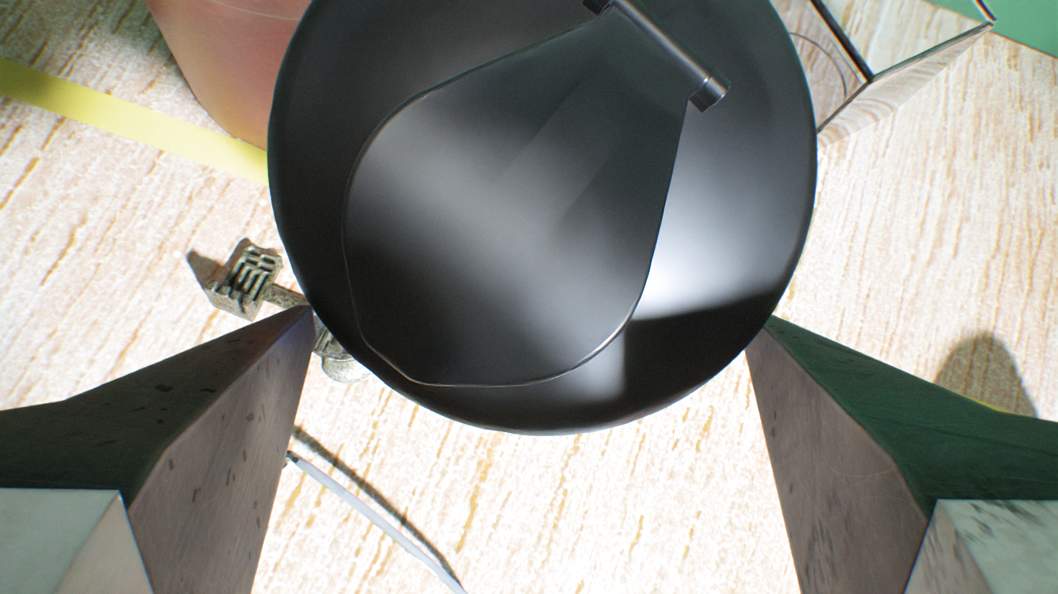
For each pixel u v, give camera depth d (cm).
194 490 8.4
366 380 32.3
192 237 32.8
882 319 37.9
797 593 33.1
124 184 32.9
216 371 9.9
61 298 31.0
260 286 32.4
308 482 30.7
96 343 30.8
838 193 39.7
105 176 32.8
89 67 34.2
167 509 7.8
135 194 32.8
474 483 31.9
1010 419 8.6
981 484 7.4
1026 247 40.9
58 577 6.1
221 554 9.2
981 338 38.7
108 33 34.8
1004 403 37.8
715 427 34.6
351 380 32.1
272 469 11.0
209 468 8.8
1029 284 40.2
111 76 34.2
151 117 34.0
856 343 37.2
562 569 31.5
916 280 39.0
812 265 38.1
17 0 34.5
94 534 6.5
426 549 30.8
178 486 8.0
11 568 6.1
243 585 9.9
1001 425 8.5
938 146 41.8
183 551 8.2
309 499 30.5
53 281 31.2
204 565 8.7
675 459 33.8
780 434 11.1
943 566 6.7
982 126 42.8
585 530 32.2
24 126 32.8
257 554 10.4
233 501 9.5
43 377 30.0
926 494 7.3
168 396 9.1
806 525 10.0
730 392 35.2
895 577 7.6
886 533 7.8
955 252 39.9
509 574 31.1
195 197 33.3
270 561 29.6
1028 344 39.1
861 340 37.3
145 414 8.6
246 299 30.1
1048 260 40.9
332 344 32.5
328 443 31.3
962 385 37.6
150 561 7.5
